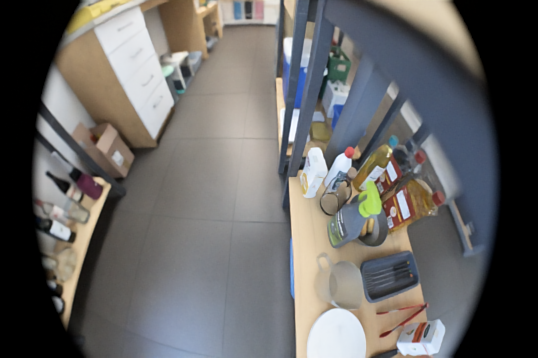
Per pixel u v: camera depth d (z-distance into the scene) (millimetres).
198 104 1450
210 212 910
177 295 679
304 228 574
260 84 1640
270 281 738
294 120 1121
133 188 970
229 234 850
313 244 545
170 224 860
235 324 636
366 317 417
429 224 870
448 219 881
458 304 577
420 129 465
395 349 347
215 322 635
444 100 63
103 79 674
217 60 1996
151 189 972
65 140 484
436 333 253
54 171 591
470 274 650
